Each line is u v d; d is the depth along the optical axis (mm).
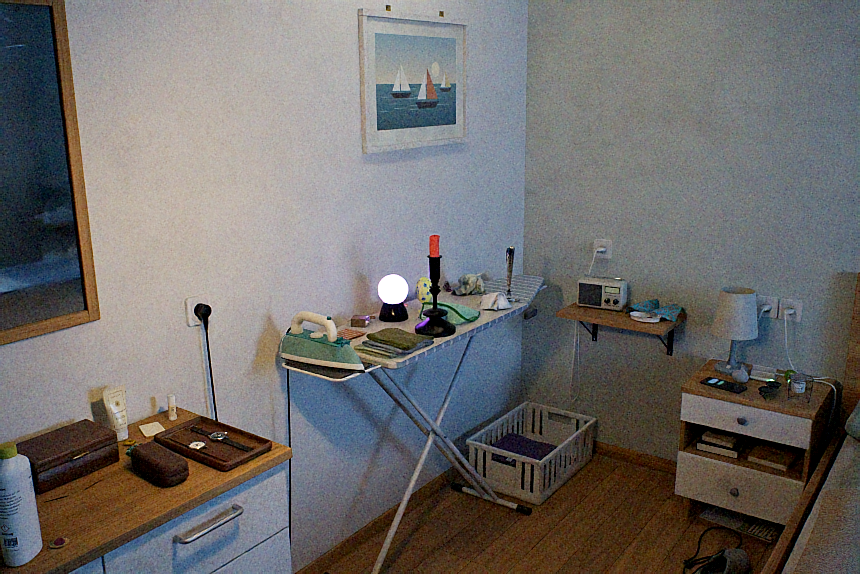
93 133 1851
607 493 3258
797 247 2934
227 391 2300
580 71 3291
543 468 3144
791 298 2984
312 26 2372
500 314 2694
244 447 1882
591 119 3307
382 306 2641
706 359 3230
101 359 1951
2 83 1655
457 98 3025
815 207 2869
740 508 2859
